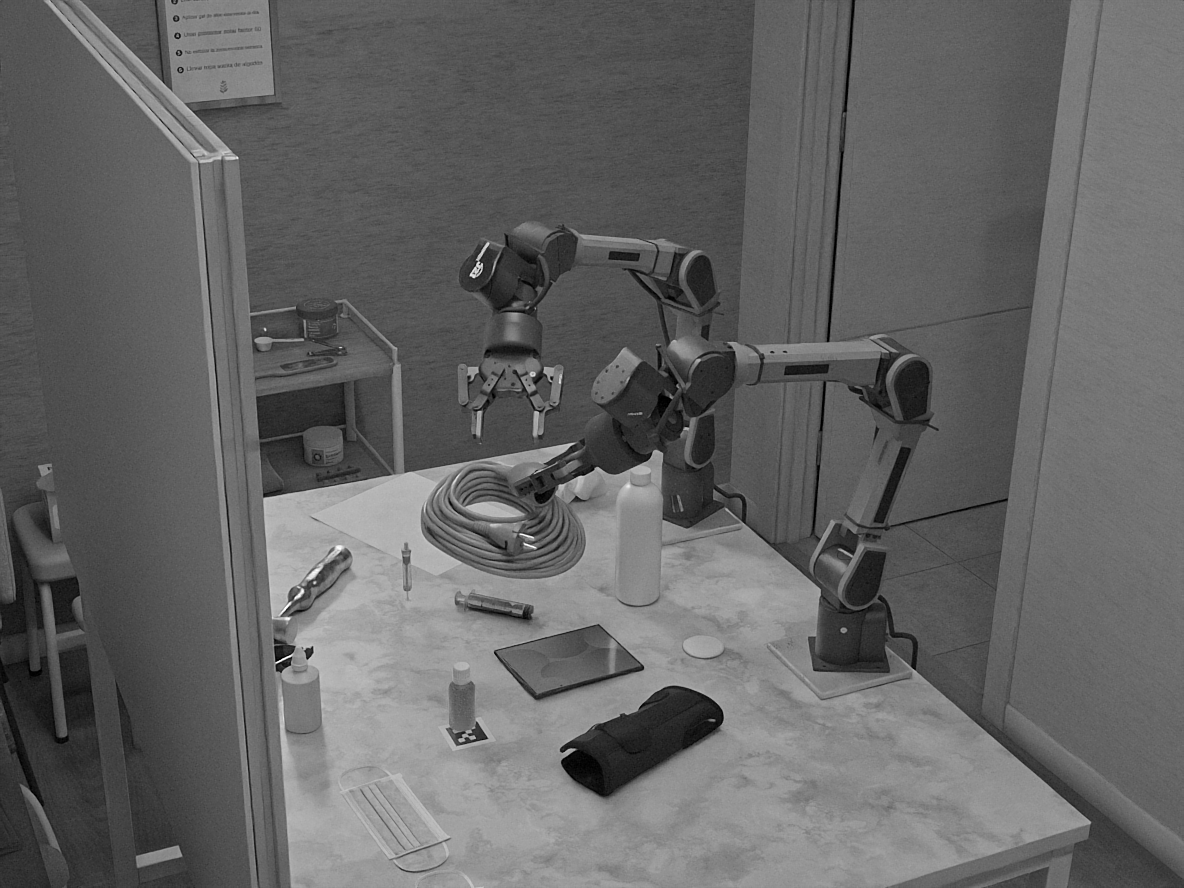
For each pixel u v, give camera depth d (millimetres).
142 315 1545
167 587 1673
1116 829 3282
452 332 3953
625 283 4110
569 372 4135
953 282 4190
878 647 2240
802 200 3956
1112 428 3127
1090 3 2977
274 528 2605
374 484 2747
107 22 3355
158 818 3276
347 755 2071
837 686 2204
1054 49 4055
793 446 4218
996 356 4345
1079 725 3358
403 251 3821
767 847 1921
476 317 3966
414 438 4014
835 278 4068
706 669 2257
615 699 2189
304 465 3783
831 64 3836
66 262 1985
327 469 3766
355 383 3892
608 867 1885
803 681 2226
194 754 1689
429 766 2053
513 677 2234
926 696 2205
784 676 2244
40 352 2416
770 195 4060
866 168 3944
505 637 2324
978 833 1948
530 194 3907
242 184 3599
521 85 3795
